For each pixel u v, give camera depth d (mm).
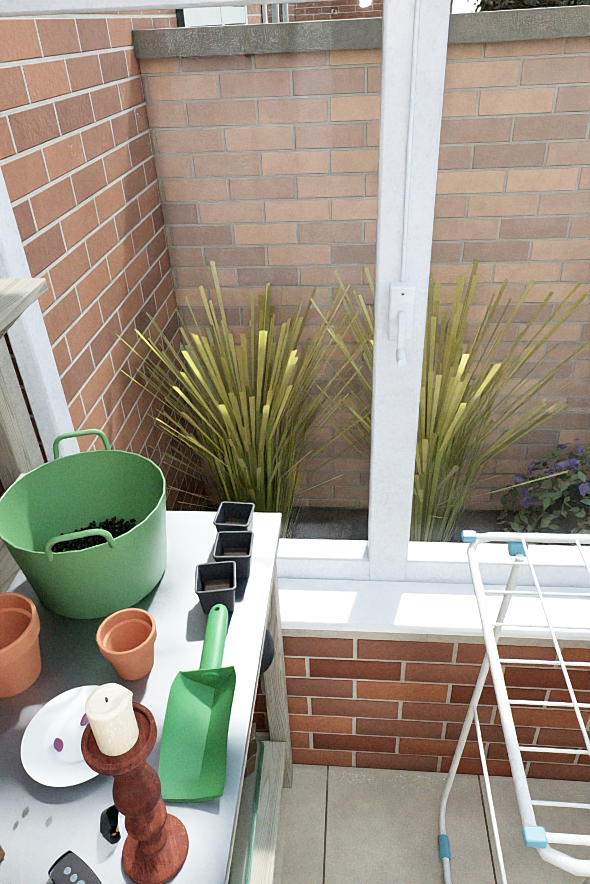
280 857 1562
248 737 878
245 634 1004
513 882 1498
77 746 856
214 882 719
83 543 1153
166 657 974
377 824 1615
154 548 1042
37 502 1125
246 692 918
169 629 1019
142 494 1168
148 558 1032
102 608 1026
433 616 1399
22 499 1095
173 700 877
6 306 908
